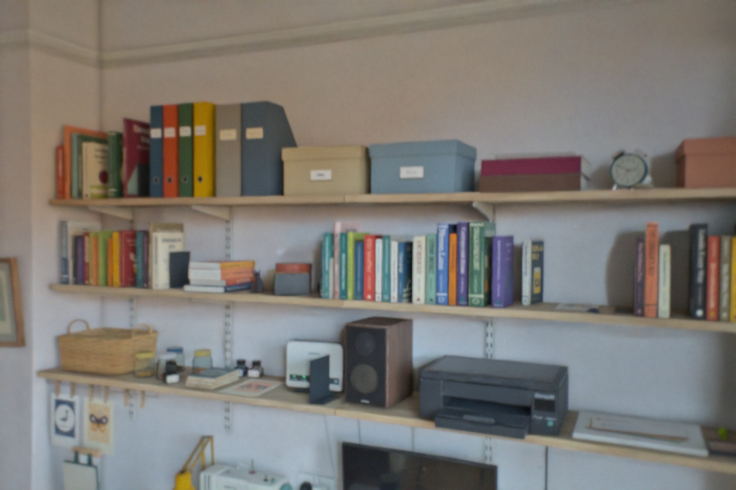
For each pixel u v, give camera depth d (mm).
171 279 2190
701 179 1491
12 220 2313
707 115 1696
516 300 1888
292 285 1971
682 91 1719
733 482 1692
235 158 2000
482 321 1947
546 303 1816
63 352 2280
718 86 1685
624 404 1792
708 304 1497
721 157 1475
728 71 1676
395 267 1806
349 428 2136
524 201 1718
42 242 2310
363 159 1874
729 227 1681
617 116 1783
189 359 2398
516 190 1646
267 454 2268
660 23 1737
